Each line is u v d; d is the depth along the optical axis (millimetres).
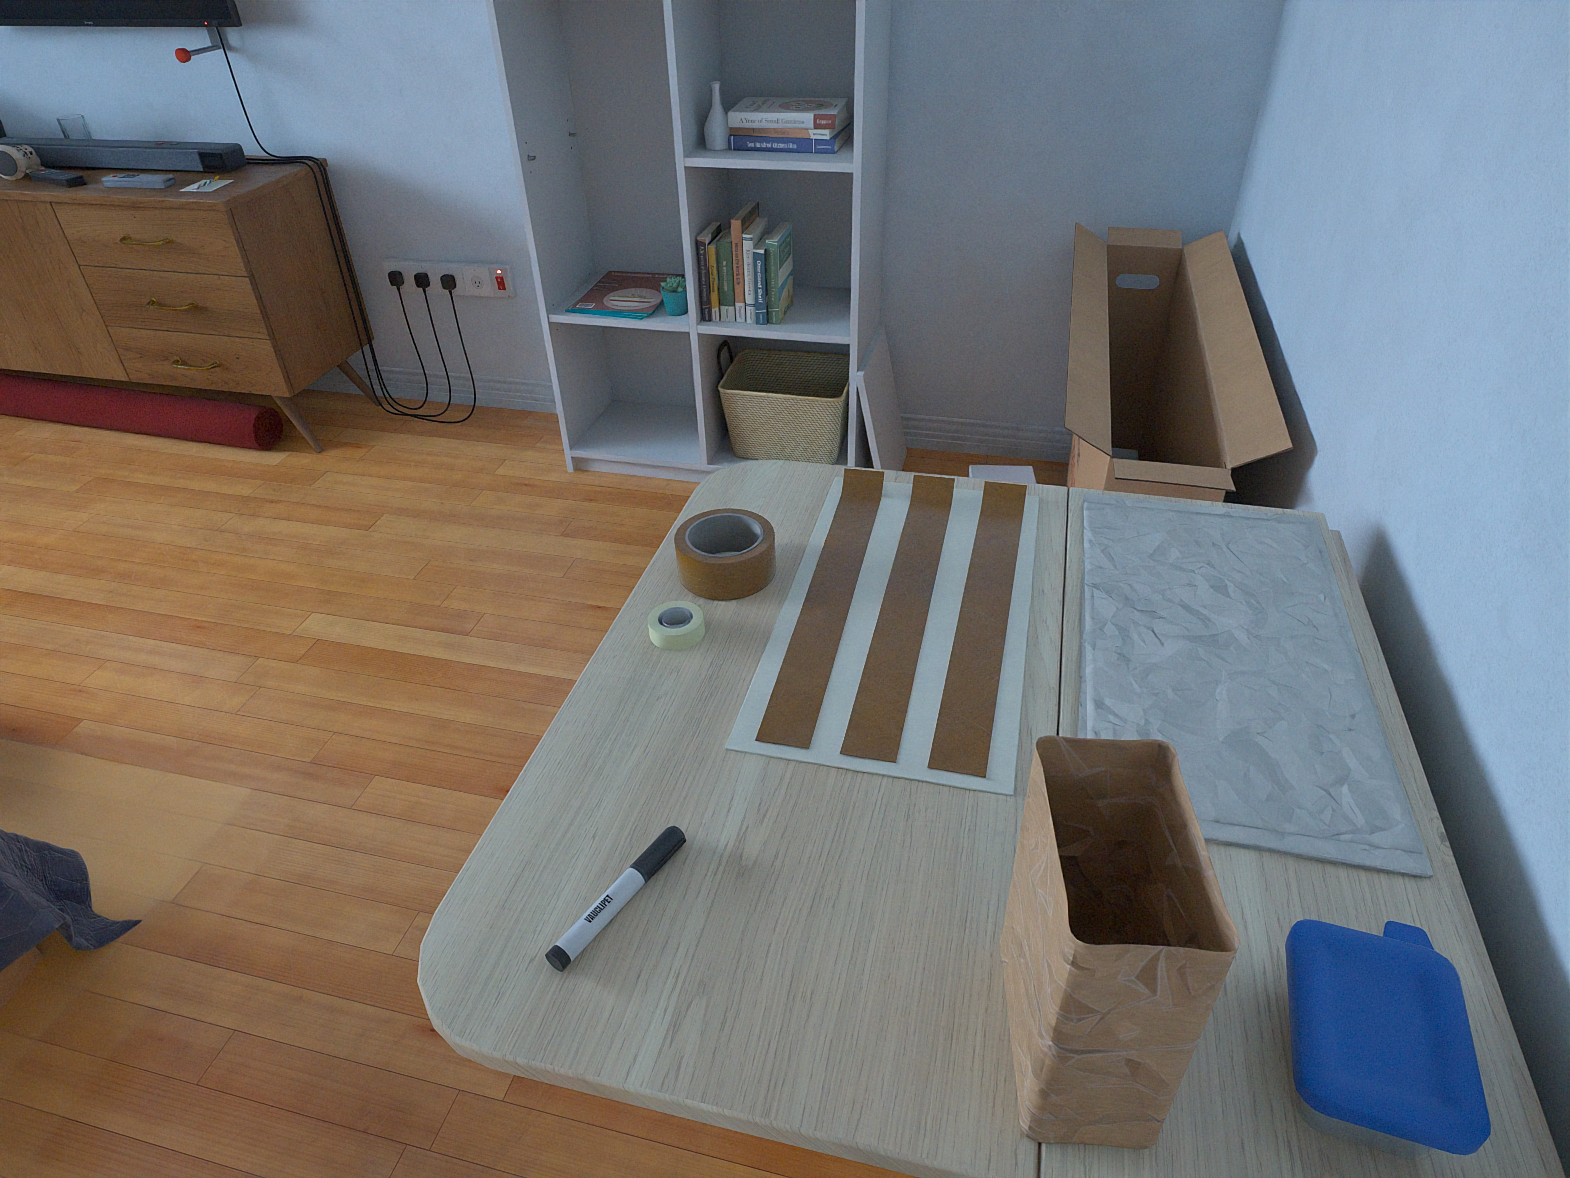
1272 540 1070
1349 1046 577
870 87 2049
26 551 2492
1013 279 2458
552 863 767
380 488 2692
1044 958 540
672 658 958
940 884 738
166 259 2533
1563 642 733
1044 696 895
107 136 2870
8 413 3068
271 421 2869
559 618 2210
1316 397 1429
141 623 2240
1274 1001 656
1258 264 1924
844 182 2397
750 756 850
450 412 3049
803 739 858
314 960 1538
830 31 2213
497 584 2320
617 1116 1335
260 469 2796
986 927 707
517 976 690
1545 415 800
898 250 2487
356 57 2548
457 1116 1341
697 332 2389
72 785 1848
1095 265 2065
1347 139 1445
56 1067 1412
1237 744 832
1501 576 836
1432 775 913
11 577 2402
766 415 2515
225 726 1963
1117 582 1018
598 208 2593
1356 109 1420
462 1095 1363
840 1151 600
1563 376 781
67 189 2511
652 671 943
